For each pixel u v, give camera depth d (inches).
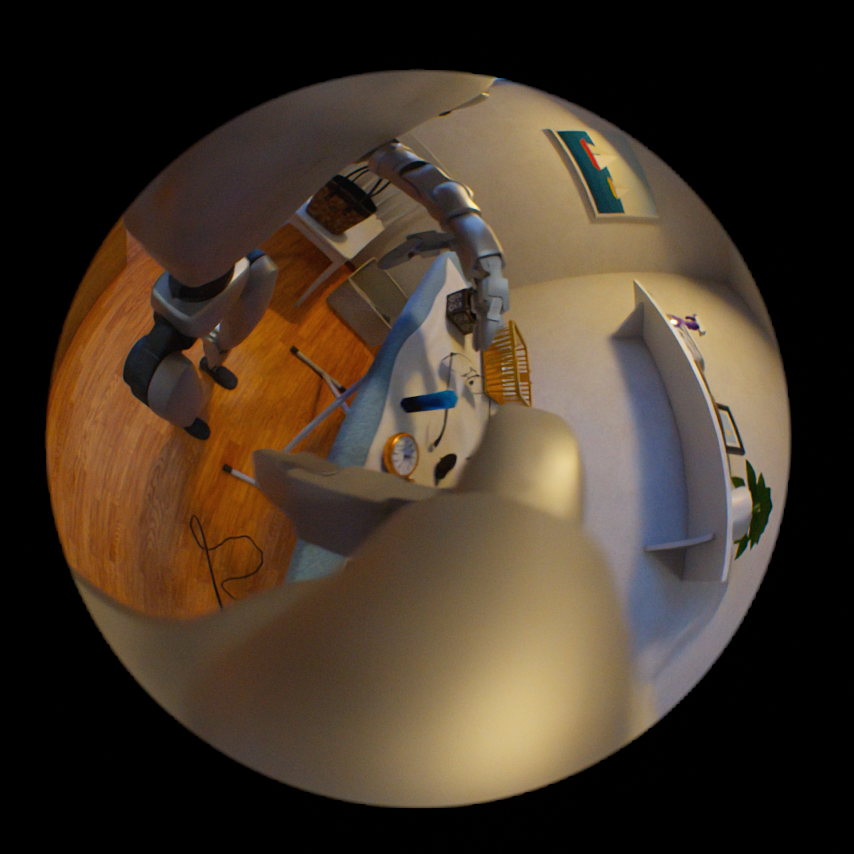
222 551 25.34
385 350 9.88
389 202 29.28
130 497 13.24
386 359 9.60
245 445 30.97
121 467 12.35
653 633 6.72
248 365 30.94
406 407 9.91
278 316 34.44
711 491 6.67
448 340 13.75
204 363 23.23
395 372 9.80
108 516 8.49
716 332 9.62
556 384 26.17
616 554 13.84
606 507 16.58
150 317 14.20
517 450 2.22
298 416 39.13
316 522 2.69
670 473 13.08
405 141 13.79
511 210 25.54
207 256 2.87
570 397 24.19
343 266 45.33
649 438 16.01
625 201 10.97
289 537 35.92
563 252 29.29
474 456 2.47
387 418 9.32
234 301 8.45
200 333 7.13
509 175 18.47
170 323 5.51
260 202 2.41
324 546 2.75
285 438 36.99
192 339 7.15
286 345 36.50
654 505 13.23
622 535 14.30
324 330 43.00
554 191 18.03
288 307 35.83
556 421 2.78
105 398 9.24
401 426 10.05
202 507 23.95
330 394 44.79
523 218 26.23
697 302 12.40
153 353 5.21
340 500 2.52
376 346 55.04
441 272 13.79
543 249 30.74
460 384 14.70
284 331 35.85
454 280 15.25
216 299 6.56
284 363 36.48
